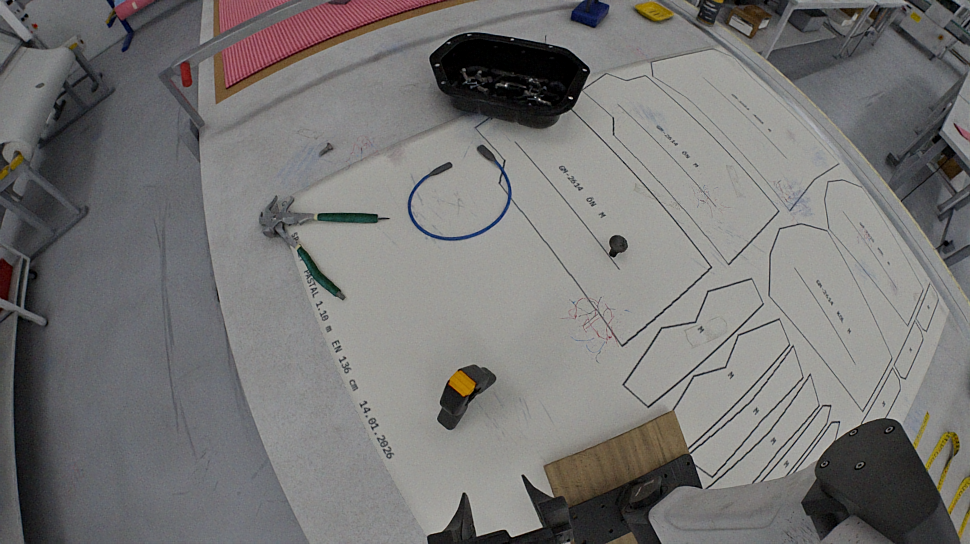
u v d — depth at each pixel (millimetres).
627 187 706
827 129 846
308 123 786
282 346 575
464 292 616
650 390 549
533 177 711
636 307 606
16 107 1284
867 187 754
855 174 772
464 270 632
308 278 625
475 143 747
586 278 627
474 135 756
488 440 522
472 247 649
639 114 798
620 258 642
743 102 853
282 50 926
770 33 2318
